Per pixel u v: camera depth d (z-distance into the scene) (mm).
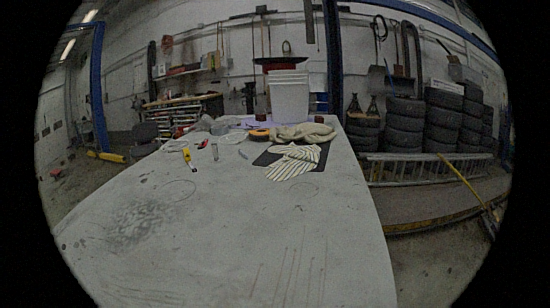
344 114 2929
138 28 3016
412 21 2065
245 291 260
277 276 294
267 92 2949
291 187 595
